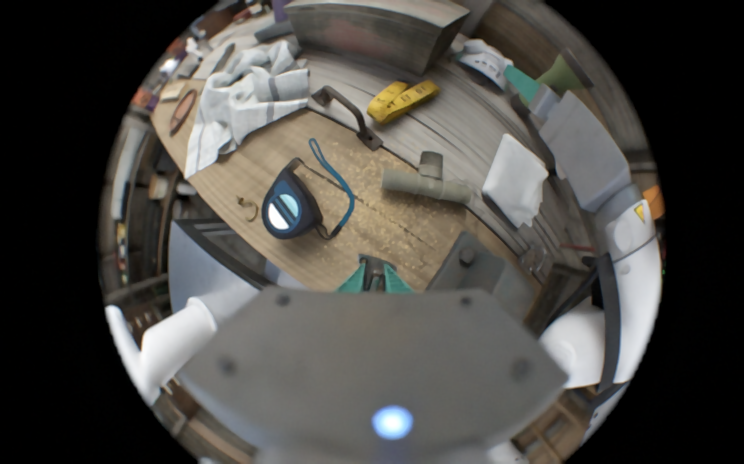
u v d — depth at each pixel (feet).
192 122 0.493
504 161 0.595
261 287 0.841
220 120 0.448
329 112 0.590
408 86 0.599
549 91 0.181
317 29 0.397
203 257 0.753
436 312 0.229
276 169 0.596
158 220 1.704
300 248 0.632
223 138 0.487
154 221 1.603
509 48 0.502
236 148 0.555
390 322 0.209
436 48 0.423
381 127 0.613
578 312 0.256
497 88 0.622
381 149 0.621
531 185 0.612
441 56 0.586
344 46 0.517
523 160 0.592
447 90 0.610
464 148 0.642
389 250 0.656
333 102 0.586
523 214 0.627
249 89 0.452
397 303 0.256
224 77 0.404
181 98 0.412
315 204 0.572
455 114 0.625
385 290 0.523
